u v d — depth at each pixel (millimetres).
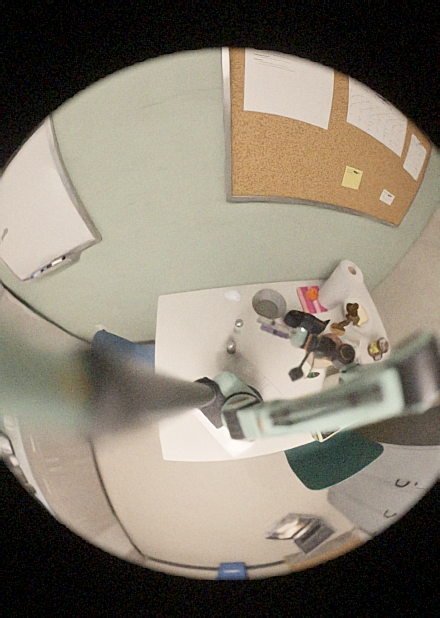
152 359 907
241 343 660
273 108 143
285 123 180
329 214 444
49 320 778
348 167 258
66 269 473
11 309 372
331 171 287
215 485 838
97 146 155
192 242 530
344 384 142
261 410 203
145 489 754
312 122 159
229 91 102
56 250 365
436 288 379
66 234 334
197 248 558
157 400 82
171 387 113
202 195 379
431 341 59
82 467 571
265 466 917
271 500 729
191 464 935
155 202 369
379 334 647
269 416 184
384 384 91
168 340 669
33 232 243
